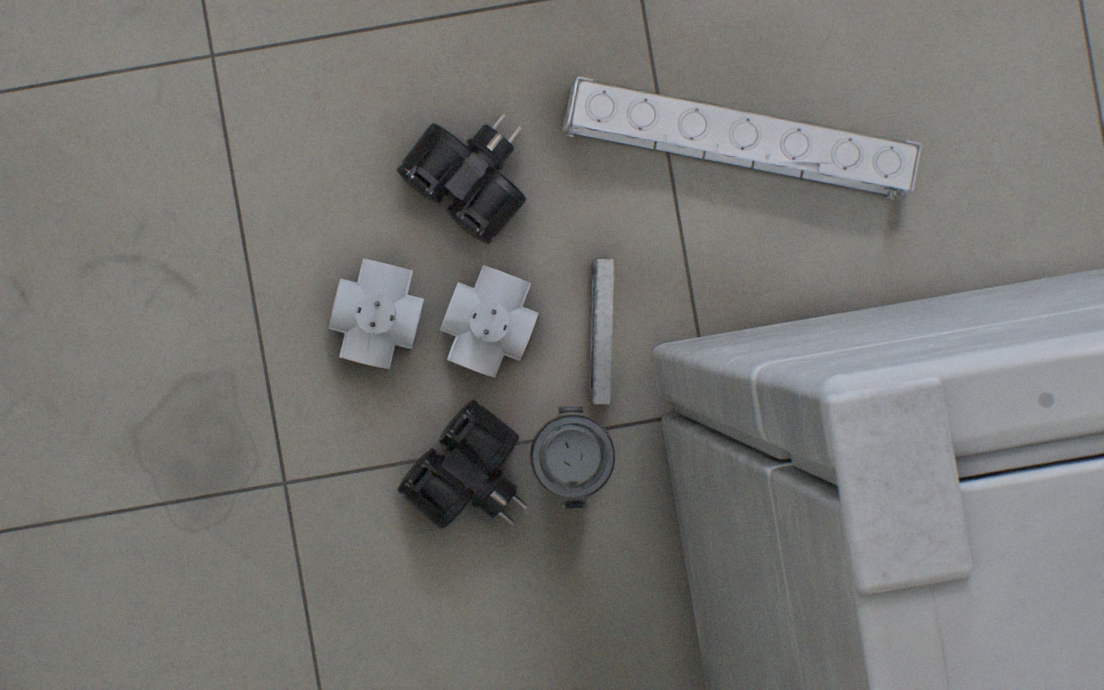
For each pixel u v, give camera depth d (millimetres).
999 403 1448
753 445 1939
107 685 2644
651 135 2528
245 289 2644
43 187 2644
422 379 2644
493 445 2590
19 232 2644
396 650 2644
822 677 1652
